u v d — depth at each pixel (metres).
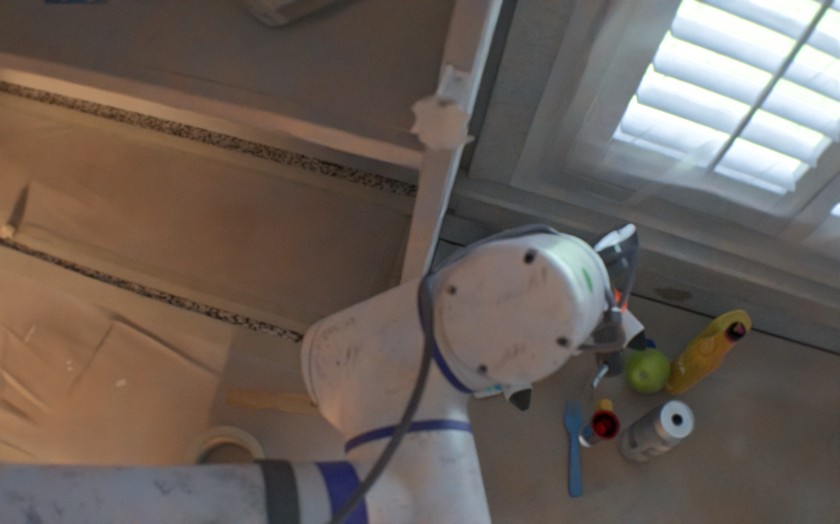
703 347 0.970
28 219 0.949
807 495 1.026
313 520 0.402
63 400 0.827
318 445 0.855
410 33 0.580
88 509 0.344
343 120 0.520
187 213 0.994
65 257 0.927
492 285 0.442
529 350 0.435
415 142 0.519
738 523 0.990
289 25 0.566
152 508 0.363
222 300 0.933
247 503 0.390
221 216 0.999
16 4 0.548
